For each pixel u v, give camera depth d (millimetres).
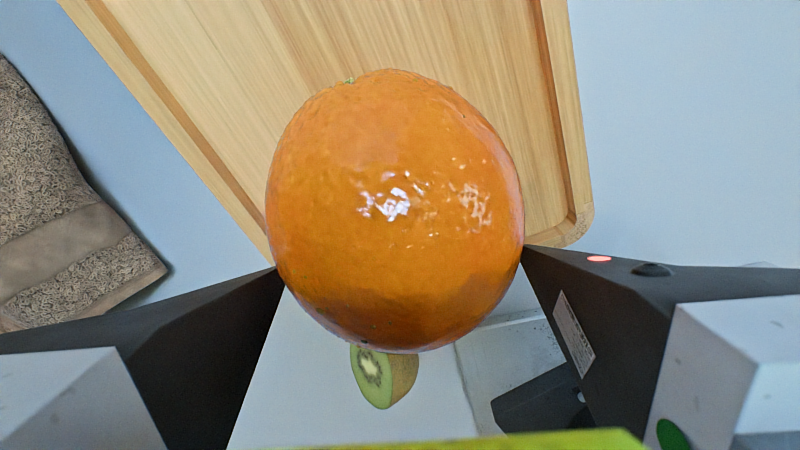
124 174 221
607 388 62
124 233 217
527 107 128
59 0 99
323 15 110
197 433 62
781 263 214
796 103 185
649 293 51
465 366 239
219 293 76
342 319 83
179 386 59
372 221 70
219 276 241
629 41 180
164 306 69
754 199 203
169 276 244
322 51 115
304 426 283
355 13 110
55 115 211
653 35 179
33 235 189
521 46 117
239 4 107
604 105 191
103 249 208
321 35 113
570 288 73
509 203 81
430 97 77
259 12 108
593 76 186
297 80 119
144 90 112
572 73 115
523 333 228
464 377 243
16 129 187
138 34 110
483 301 85
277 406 278
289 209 77
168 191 223
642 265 60
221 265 238
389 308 77
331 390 269
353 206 70
